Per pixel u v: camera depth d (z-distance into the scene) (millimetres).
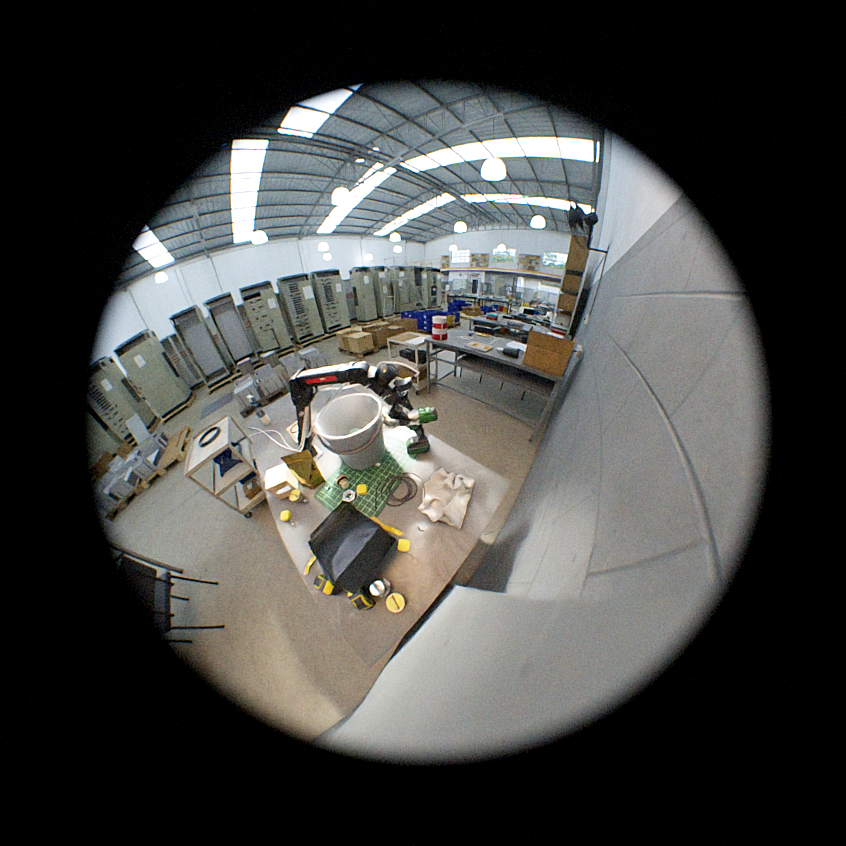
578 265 2081
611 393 428
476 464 764
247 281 7757
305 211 6238
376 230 11798
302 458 611
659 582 70
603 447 360
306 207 5880
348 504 536
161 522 879
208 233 3610
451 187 6516
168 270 3386
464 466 759
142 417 1878
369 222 9908
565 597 186
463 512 583
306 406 574
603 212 1634
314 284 4713
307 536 521
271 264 8372
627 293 436
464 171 4699
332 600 377
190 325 2524
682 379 138
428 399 2607
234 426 2257
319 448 842
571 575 213
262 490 1322
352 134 2145
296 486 654
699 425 96
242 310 4426
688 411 118
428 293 8812
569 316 3580
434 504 624
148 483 1130
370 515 597
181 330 2366
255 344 5394
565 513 395
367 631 322
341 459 720
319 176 3889
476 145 2775
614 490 237
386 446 848
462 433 2079
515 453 1830
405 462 778
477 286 12071
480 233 13092
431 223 12029
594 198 3223
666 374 179
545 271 12000
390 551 507
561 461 709
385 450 830
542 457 1304
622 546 149
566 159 2163
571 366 1970
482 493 660
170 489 1225
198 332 2733
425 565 475
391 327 4460
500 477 709
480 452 1862
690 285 108
